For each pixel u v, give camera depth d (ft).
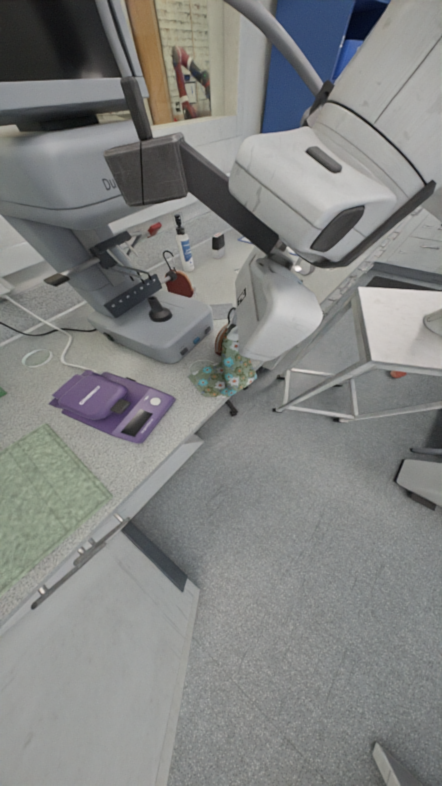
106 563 2.223
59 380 1.282
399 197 0.295
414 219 5.095
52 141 0.391
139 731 1.274
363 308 1.614
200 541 2.906
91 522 0.844
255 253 0.643
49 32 0.333
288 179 0.241
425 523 2.895
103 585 1.985
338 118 0.256
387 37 0.210
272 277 0.432
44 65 0.345
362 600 2.501
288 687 2.168
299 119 1.716
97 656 1.486
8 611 0.707
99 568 2.124
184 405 1.136
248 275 0.659
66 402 0.840
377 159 0.259
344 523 2.941
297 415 3.927
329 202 0.240
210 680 2.219
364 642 2.315
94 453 1.007
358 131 0.249
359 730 2.005
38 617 1.501
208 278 1.884
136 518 3.102
